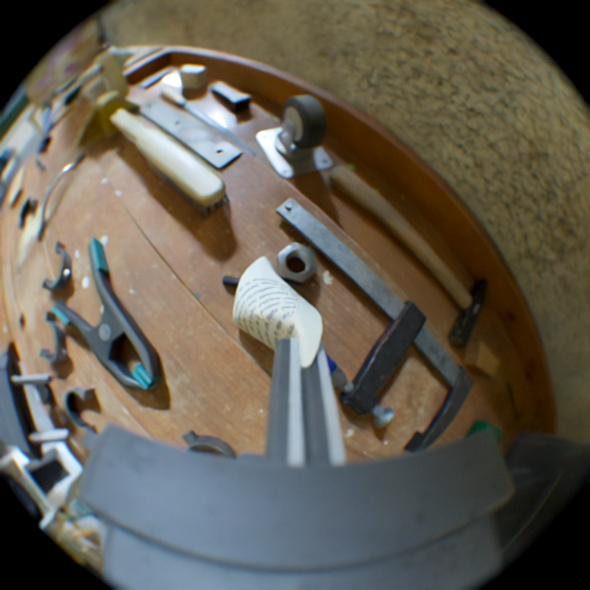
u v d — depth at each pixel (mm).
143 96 228
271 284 148
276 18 155
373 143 273
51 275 166
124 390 165
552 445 106
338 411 188
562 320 185
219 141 216
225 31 208
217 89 286
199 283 192
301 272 190
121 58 226
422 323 196
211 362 182
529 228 183
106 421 153
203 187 167
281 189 217
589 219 75
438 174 250
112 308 158
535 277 213
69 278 164
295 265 206
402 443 189
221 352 185
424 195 280
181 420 169
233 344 187
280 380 71
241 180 214
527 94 59
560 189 103
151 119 214
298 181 289
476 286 287
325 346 197
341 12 111
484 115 135
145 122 217
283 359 82
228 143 217
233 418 176
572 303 154
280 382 71
